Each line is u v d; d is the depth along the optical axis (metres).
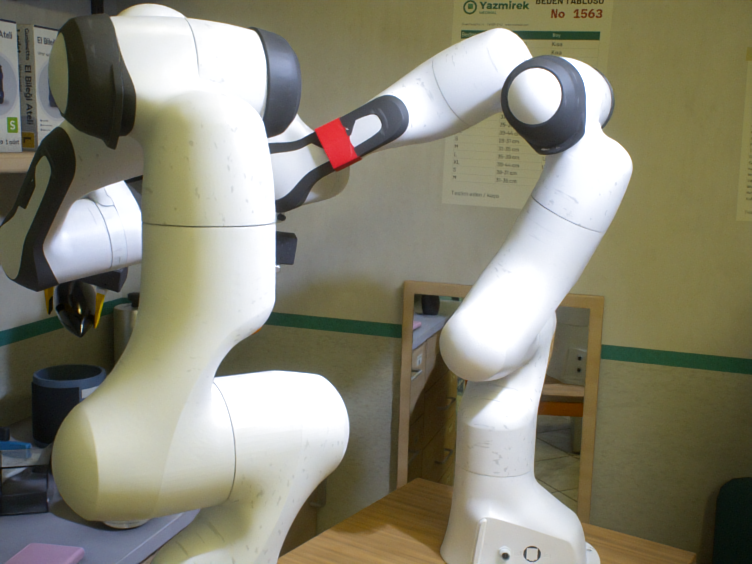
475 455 1.268
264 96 0.822
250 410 0.776
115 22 0.780
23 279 1.092
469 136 1.836
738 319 1.732
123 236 1.132
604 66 1.740
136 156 0.961
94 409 0.732
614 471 1.843
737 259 1.718
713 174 1.710
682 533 1.819
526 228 1.200
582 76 1.140
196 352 0.734
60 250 1.087
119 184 1.153
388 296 1.937
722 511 1.705
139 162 0.972
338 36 1.891
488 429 1.254
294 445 0.787
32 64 1.517
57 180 0.978
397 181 1.896
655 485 1.822
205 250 0.728
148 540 1.331
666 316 1.770
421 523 1.435
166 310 0.738
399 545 1.358
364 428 1.996
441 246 1.886
